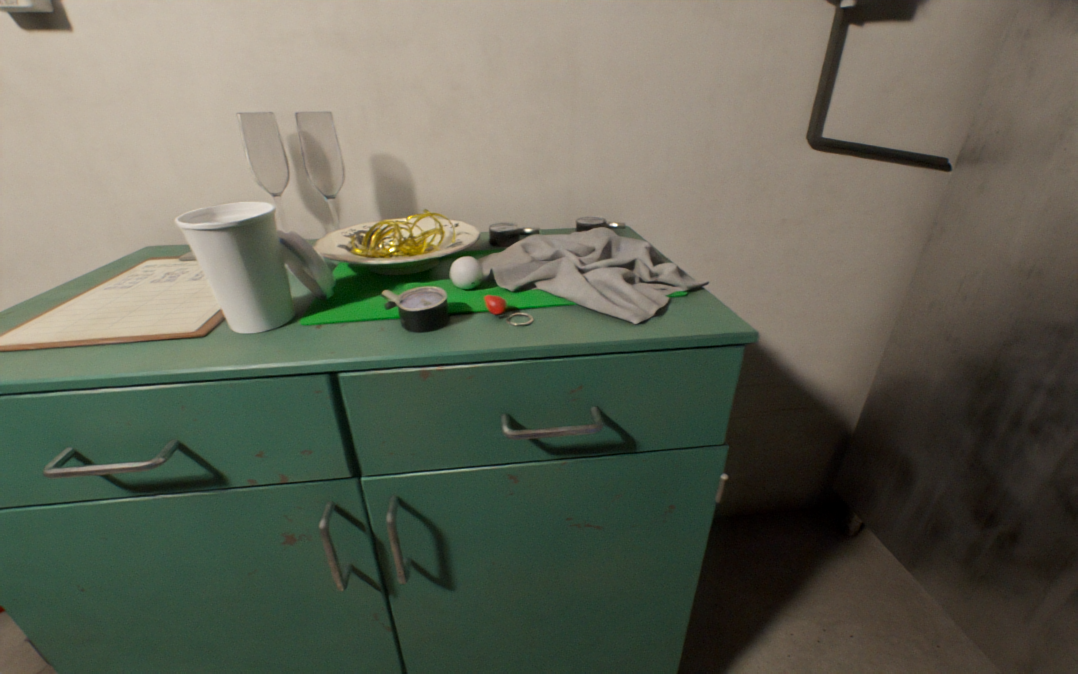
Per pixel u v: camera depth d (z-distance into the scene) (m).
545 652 0.712
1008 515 0.848
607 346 0.476
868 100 0.876
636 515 0.597
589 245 0.697
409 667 0.691
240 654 0.635
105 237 0.838
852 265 1.032
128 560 0.537
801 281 1.036
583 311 0.543
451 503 0.552
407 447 0.507
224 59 0.739
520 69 0.790
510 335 0.491
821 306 1.071
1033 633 0.819
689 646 1.041
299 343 0.482
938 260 0.949
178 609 0.582
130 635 0.594
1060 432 0.762
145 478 0.488
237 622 0.605
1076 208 0.724
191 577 0.560
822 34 0.817
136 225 0.834
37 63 0.716
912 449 1.035
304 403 0.468
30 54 0.710
